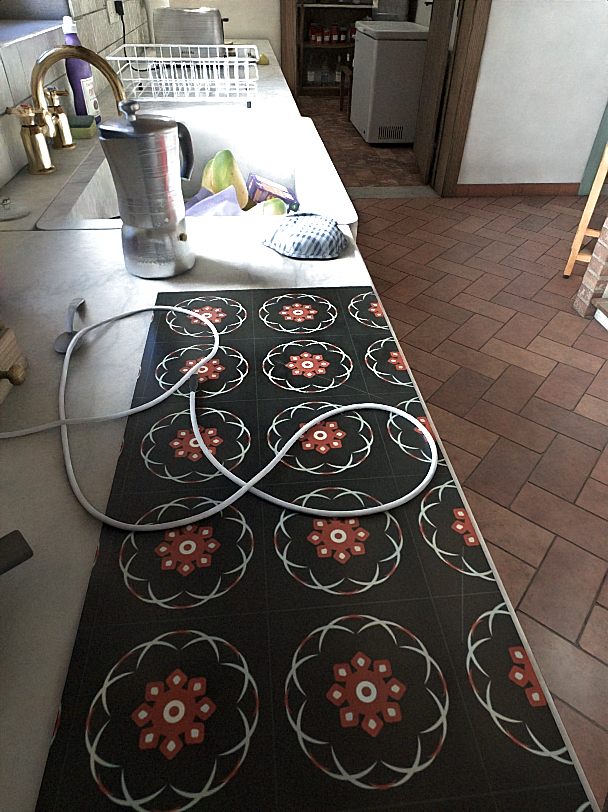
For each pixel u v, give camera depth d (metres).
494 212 3.497
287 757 0.282
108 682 0.310
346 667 0.319
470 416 1.894
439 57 3.560
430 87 3.875
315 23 6.220
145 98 1.567
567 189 3.764
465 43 3.177
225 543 0.386
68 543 0.387
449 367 2.125
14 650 0.326
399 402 0.515
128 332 0.608
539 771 0.280
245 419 0.491
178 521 0.394
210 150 1.487
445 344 2.256
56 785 0.271
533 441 1.800
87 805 0.265
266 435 0.475
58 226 0.846
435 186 3.806
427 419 0.496
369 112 4.522
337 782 0.274
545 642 1.262
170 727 0.292
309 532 0.395
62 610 0.347
